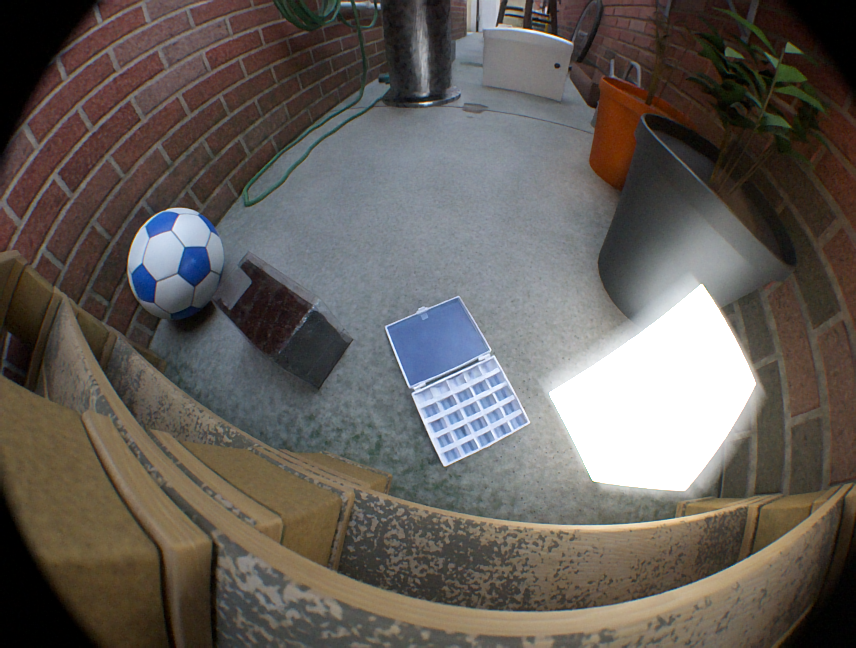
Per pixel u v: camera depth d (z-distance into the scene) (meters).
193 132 0.347
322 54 0.615
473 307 0.401
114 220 0.230
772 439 0.168
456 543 0.158
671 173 0.183
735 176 0.225
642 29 0.421
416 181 0.541
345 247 0.461
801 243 0.138
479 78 0.963
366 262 0.443
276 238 0.485
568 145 0.636
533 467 0.302
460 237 0.463
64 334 0.080
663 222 0.231
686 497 0.252
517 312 0.397
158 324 0.408
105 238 0.218
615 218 0.348
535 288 0.414
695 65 0.266
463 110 0.736
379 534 0.161
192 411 0.197
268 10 0.295
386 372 0.361
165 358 0.369
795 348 0.157
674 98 0.416
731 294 0.207
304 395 0.347
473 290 0.414
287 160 0.640
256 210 0.538
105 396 0.064
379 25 0.799
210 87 0.318
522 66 0.747
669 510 0.248
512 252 0.447
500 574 0.145
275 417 0.331
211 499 0.064
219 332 0.393
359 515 0.168
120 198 0.227
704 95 0.287
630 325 0.383
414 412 0.337
